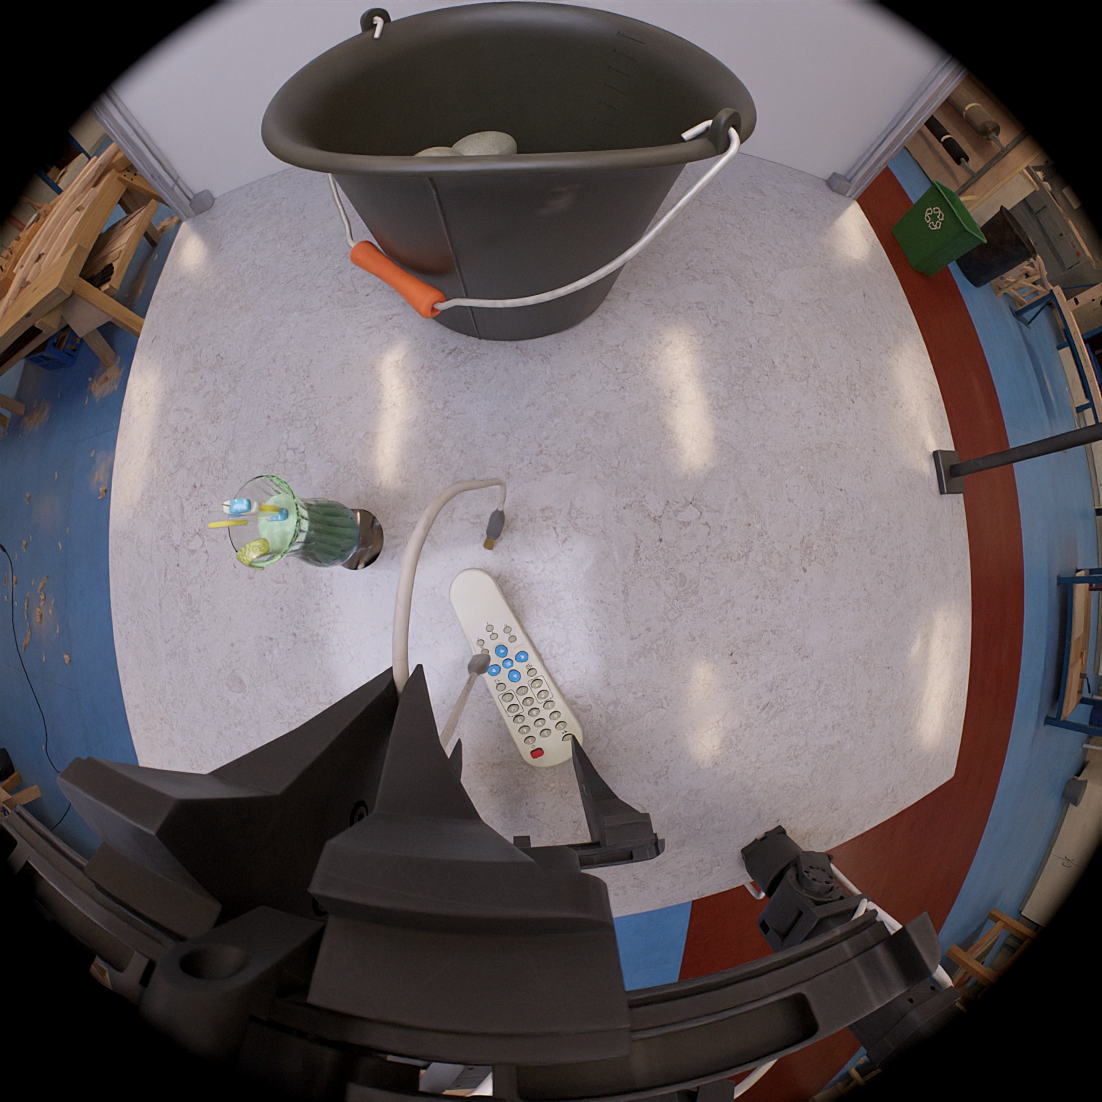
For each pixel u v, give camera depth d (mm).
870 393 385
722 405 368
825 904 199
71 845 877
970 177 1226
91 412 1119
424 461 347
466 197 161
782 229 399
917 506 379
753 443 367
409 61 175
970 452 1371
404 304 358
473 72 210
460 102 239
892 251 1452
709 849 334
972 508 1344
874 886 1170
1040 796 1292
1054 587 1393
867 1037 71
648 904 325
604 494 354
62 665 1015
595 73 207
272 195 362
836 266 401
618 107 231
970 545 1327
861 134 301
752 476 365
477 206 169
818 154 373
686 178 396
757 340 378
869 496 373
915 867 1189
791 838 339
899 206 1526
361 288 357
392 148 246
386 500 342
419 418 350
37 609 1004
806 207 410
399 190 157
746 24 183
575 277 262
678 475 360
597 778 239
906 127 234
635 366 366
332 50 130
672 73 171
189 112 191
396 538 341
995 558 1341
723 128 120
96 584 1073
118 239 841
